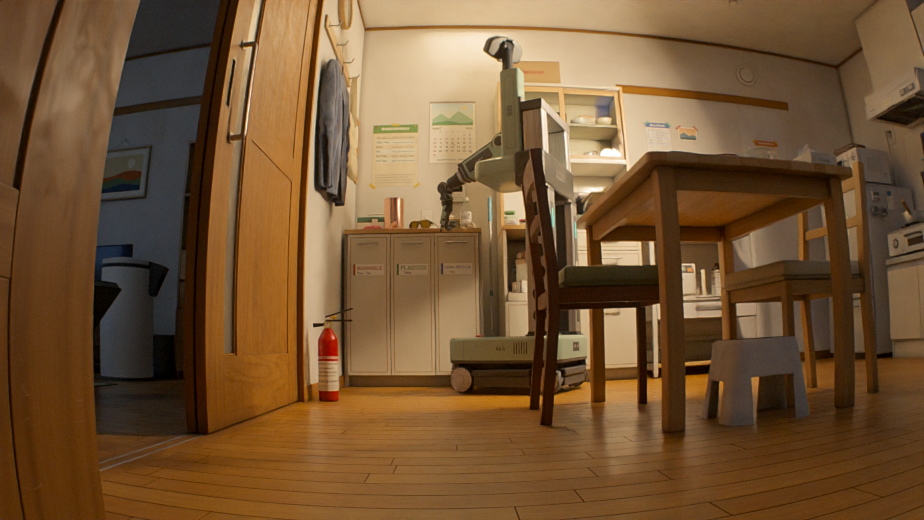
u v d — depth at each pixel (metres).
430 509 0.775
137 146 3.566
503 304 3.224
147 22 3.214
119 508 0.626
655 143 3.755
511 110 2.709
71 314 0.350
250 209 1.679
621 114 3.450
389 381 3.109
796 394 1.346
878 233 3.114
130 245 3.257
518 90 2.709
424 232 3.155
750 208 1.882
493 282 3.587
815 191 1.450
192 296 1.324
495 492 0.869
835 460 0.829
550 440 1.337
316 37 2.364
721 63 3.872
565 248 2.888
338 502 0.795
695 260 3.675
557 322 1.622
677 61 3.848
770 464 0.887
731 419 1.350
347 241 3.146
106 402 1.724
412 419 1.761
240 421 1.520
